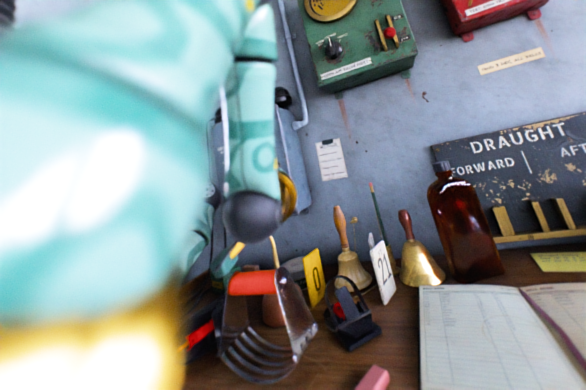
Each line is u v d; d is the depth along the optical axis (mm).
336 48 603
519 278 412
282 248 707
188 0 104
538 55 552
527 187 515
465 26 572
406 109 638
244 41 188
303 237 689
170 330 55
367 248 625
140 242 52
